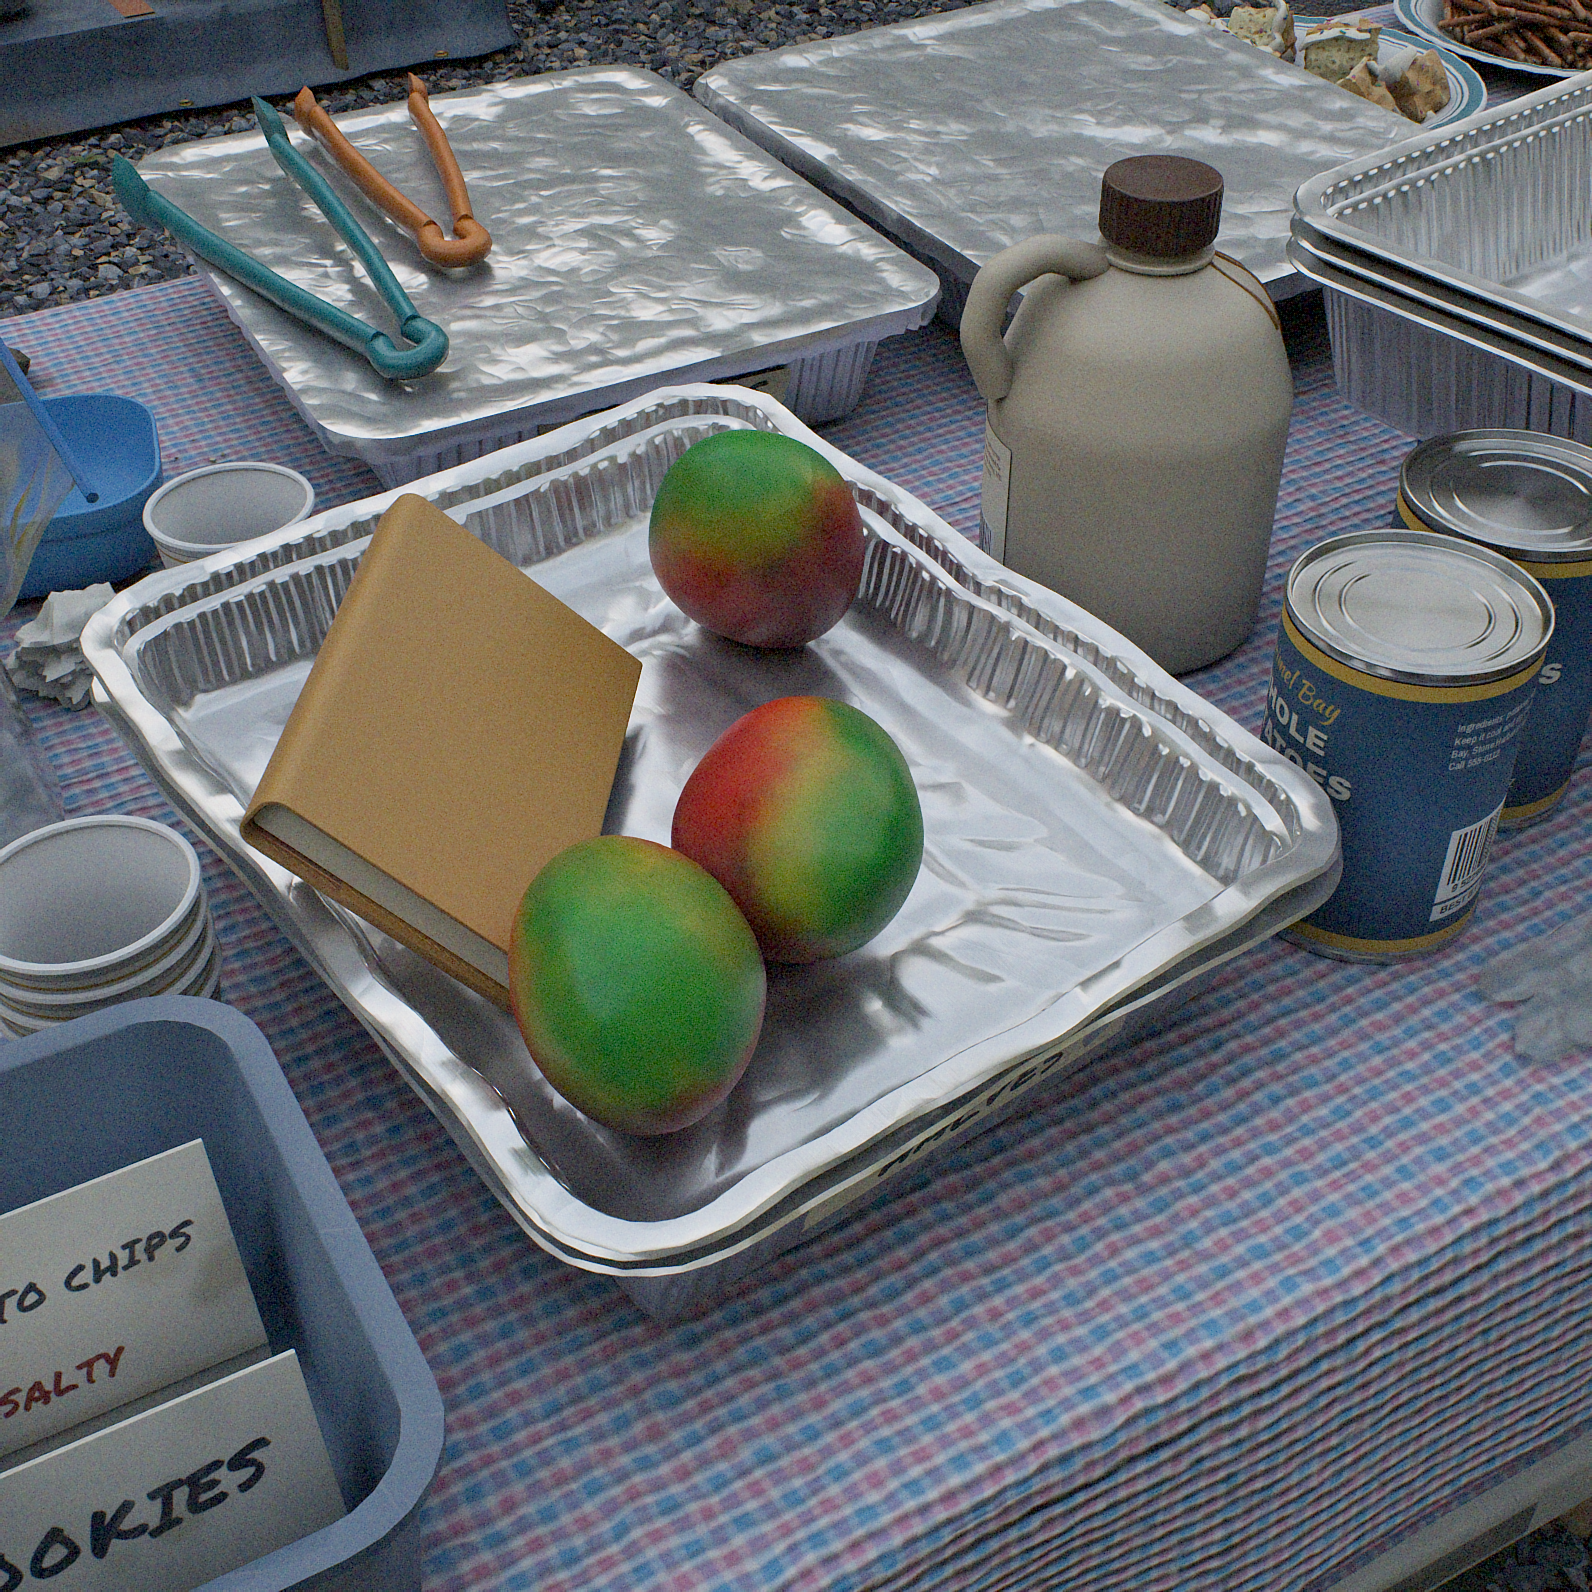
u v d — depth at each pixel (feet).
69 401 2.710
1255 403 2.244
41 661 2.385
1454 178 2.503
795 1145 1.730
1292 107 3.267
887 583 2.273
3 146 10.106
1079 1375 1.674
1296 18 4.114
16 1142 1.633
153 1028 1.638
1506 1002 2.007
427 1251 1.779
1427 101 3.758
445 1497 1.592
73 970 1.656
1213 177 2.204
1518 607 1.924
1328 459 2.845
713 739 2.133
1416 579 1.964
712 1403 1.659
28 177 9.956
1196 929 1.739
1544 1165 1.851
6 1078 1.598
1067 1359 1.687
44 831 1.792
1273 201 2.996
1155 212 2.167
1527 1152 1.858
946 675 2.206
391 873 1.715
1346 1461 1.863
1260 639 2.502
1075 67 3.390
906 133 3.170
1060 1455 1.633
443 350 2.555
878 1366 1.684
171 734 1.929
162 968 1.705
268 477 2.501
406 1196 1.828
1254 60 3.407
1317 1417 1.794
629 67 3.462
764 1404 1.658
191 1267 1.568
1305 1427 1.791
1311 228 2.353
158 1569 1.384
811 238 2.925
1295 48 4.023
